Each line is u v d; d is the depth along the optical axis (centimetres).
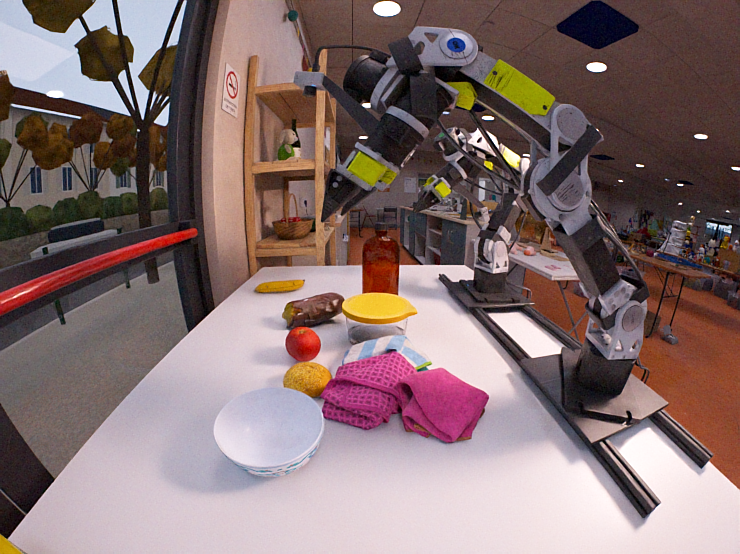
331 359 48.2
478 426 31.8
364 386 34.9
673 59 102.0
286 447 27.4
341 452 28.5
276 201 165.3
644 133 295.1
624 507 14.9
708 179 350.8
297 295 79.4
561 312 262.5
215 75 69.8
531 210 29.0
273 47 117.3
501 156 32.0
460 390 34.8
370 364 39.7
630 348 26.6
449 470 25.5
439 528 18.7
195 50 59.6
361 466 26.6
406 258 503.6
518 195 67.2
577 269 30.8
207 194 83.3
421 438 30.6
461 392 34.5
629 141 325.6
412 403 32.4
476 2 138.6
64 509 10.7
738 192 314.4
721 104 109.5
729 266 184.6
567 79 230.0
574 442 25.9
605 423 24.8
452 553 15.9
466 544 16.6
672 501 12.5
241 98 93.1
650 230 553.4
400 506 21.4
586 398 29.1
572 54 173.8
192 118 69.4
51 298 27.1
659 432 22.1
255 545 15.9
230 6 60.7
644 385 29.4
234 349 49.3
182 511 17.1
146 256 57.5
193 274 83.2
